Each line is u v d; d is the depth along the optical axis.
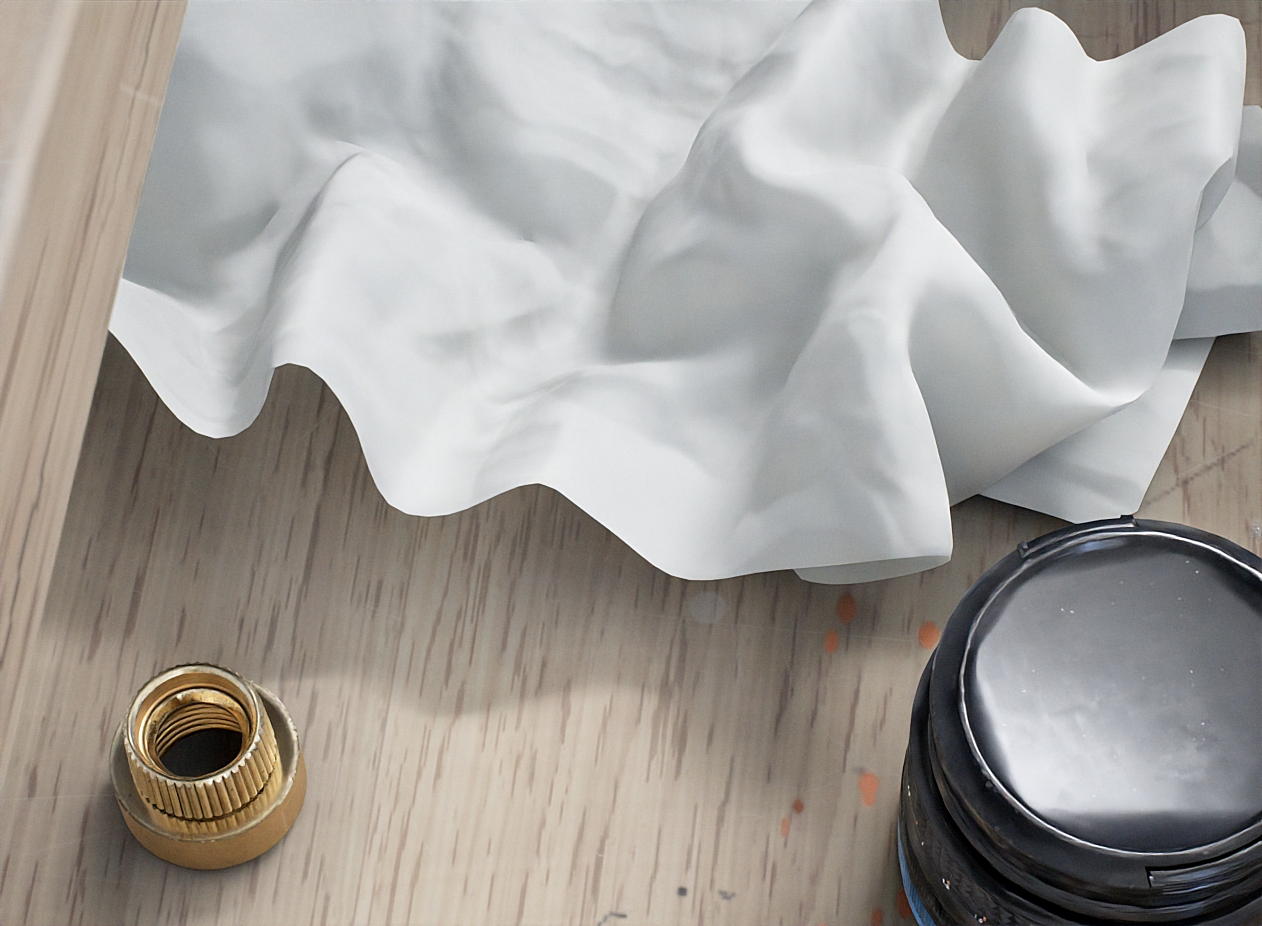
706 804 0.502
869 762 0.506
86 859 0.499
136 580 0.527
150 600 0.525
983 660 0.452
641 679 0.515
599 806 0.503
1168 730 0.445
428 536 0.530
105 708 0.514
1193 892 0.436
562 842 0.499
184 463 0.539
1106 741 0.445
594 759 0.507
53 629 0.522
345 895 0.495
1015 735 0.446
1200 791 0.440
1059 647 0.453
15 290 0.156
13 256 0.155
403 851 0.499
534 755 0.508
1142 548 0.461
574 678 0.515
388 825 0.502
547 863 0.497
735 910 0.492
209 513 0.534
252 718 0.487
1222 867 0.433
